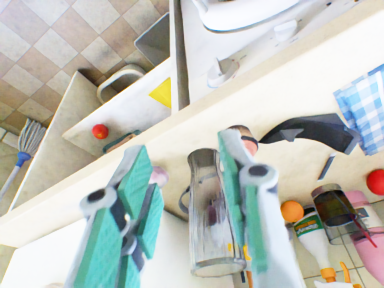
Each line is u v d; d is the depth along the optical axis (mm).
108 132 937
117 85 1323
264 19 508
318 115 386
